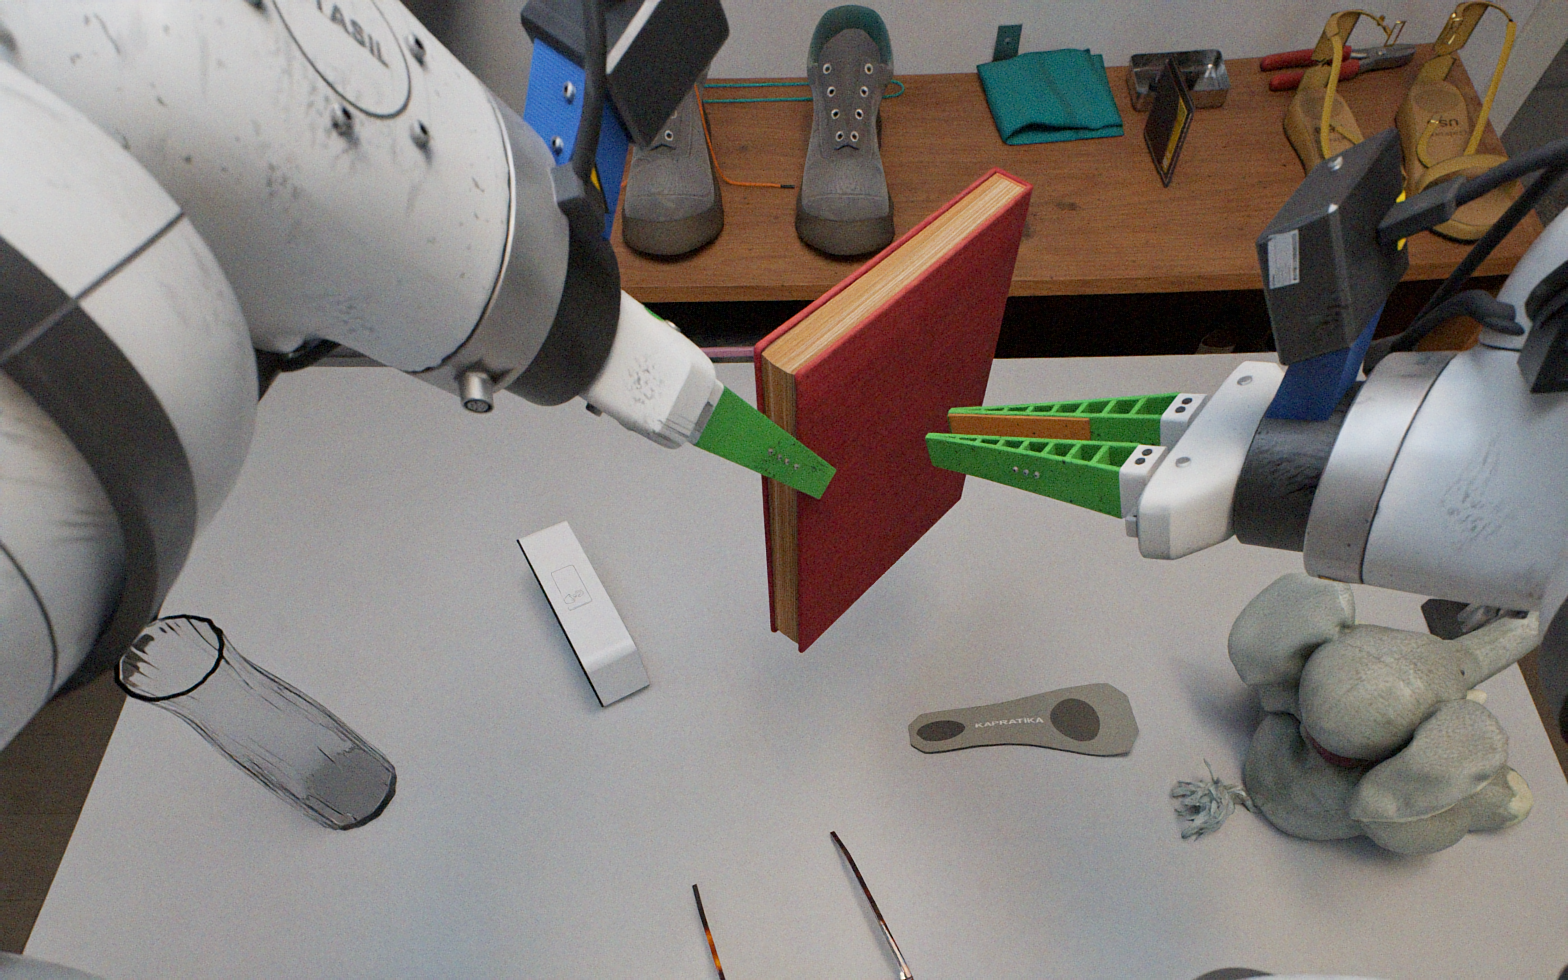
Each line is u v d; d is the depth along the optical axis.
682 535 0.798
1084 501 0.362
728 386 0.879
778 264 0.874
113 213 0.134
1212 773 0.660
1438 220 0.237
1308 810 0.614
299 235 0.182
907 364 0.416
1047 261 0.870
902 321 0.387
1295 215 0.242
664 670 0.736
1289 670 0.586
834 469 0.405
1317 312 0.252
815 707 0.719
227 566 0.790
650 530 0.801
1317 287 0.247
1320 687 0.539
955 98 0.987
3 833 1.560
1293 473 0.291
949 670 0.732
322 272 0.192
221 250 0.183
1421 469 0.260
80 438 0.123
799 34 0.988
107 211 0.133
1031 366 0.885
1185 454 0.316
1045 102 0.938
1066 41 0.998
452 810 0.684
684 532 0.800
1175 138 0.881
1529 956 0.623
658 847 0.669
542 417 0.864
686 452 0.842
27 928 1.485
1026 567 0.777
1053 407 0.383
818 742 0.705
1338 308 0.248
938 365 0.444
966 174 0.930
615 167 0.242
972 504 0.809
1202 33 0.997
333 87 0.172
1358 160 0.241
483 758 0.703
